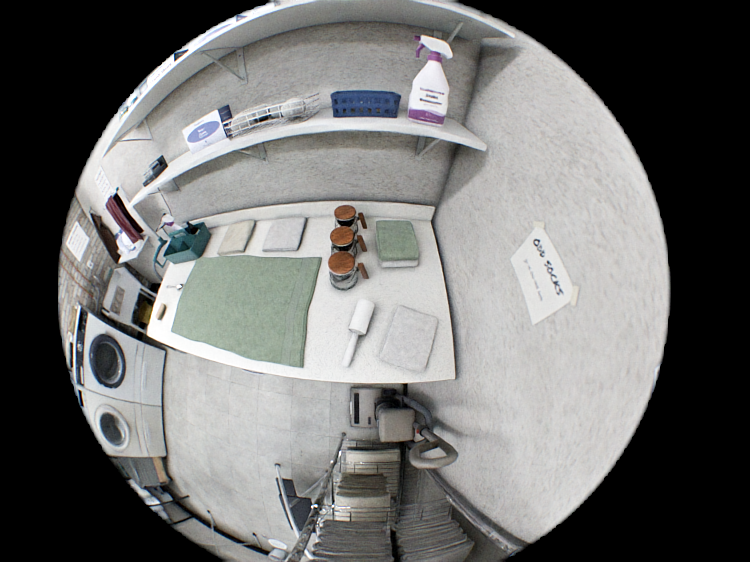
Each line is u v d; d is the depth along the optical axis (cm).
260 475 90.3
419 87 23.5
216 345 56.7
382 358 54.7
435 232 84.7
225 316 62.2
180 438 88.4
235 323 61.2
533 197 24.5
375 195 77.6
